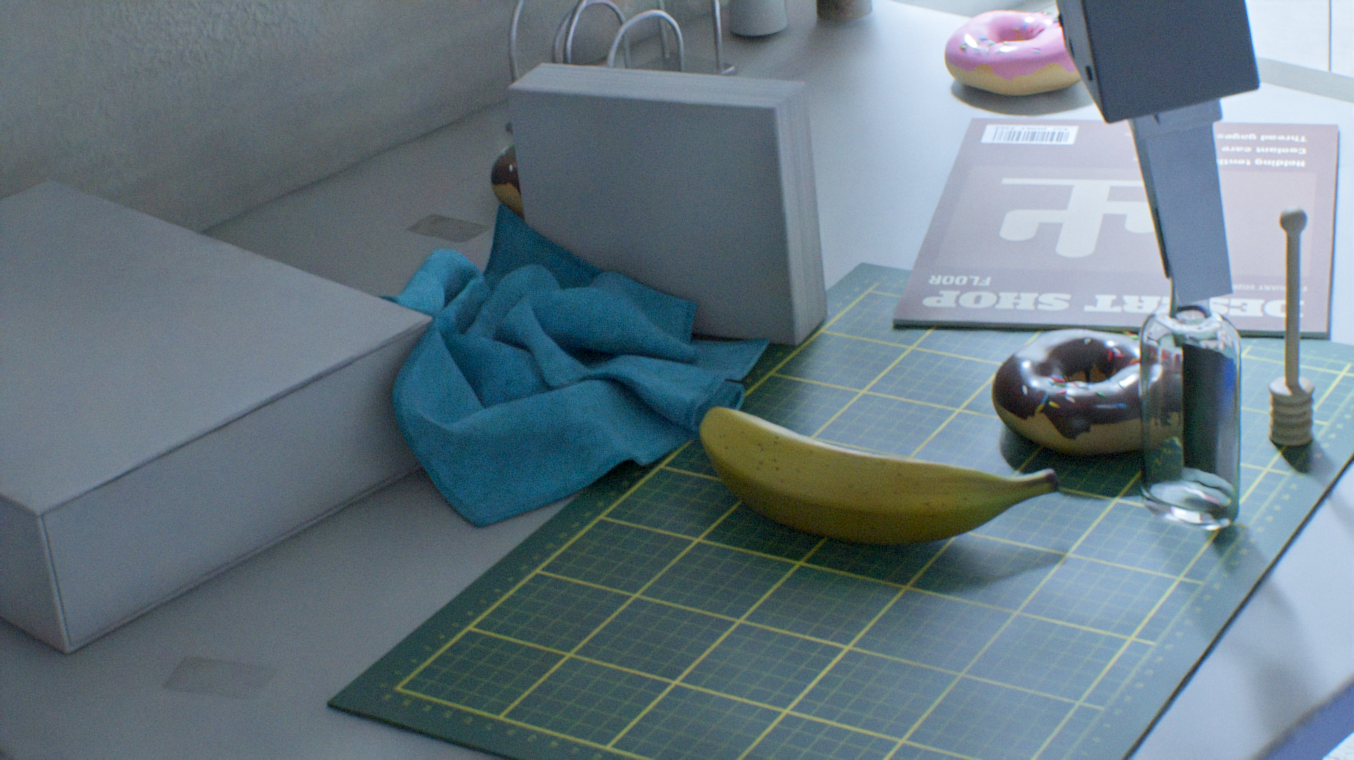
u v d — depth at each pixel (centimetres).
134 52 149.1
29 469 114.8
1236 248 139.2
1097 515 116.8
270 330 125.1
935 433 124.8
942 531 114.6
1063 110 159.7
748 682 107.6
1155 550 113.7
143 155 151.4
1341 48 339.2
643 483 123.0
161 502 116.1
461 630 113.1
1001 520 117.2
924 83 165.6
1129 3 101.6
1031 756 101.3
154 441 116.1
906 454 123.2
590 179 135.3
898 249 144.0
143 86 150.2
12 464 115.3
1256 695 103.9
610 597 114.4
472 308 132.5
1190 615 108.9
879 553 115.6
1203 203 108.0
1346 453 119.5
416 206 155.3
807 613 111.8
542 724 106.2
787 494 116.1
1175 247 108.9
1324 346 129.0
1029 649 107.9
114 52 148.2
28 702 111.3
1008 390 122.3
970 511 114.0
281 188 159.2
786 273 132.3
